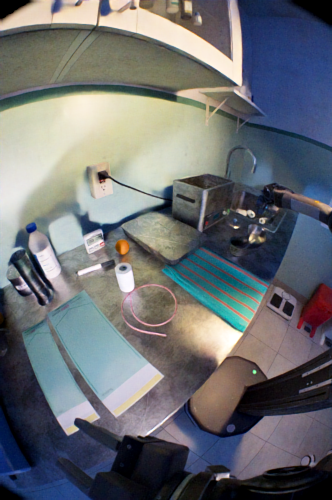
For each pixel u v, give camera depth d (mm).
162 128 601
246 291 441
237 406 598
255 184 1306
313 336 1036
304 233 1130
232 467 383
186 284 467
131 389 260
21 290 393
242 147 825
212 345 337
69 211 525
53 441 136
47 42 70
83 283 473
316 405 197
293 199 467
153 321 389
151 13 80
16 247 426
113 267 529
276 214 1056
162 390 261
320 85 403
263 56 535
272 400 384
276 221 808
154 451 66
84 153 456
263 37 383
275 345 1077
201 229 667
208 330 368
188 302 432
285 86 617
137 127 527
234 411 579
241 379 726
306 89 512
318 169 812
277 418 604
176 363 308
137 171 643
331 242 945
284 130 860
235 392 670
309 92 512
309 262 1177
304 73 426
